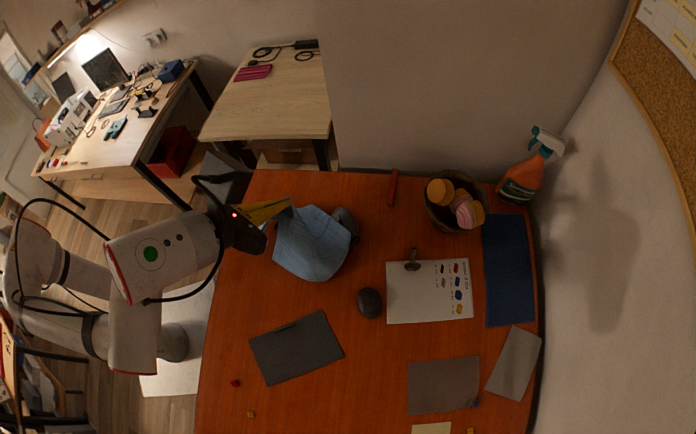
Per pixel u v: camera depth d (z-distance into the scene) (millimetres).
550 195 558
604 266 325
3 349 542
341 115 610
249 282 644
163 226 278
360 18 379
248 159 1788
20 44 679
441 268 603
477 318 538
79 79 1253
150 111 1025
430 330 544
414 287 592
